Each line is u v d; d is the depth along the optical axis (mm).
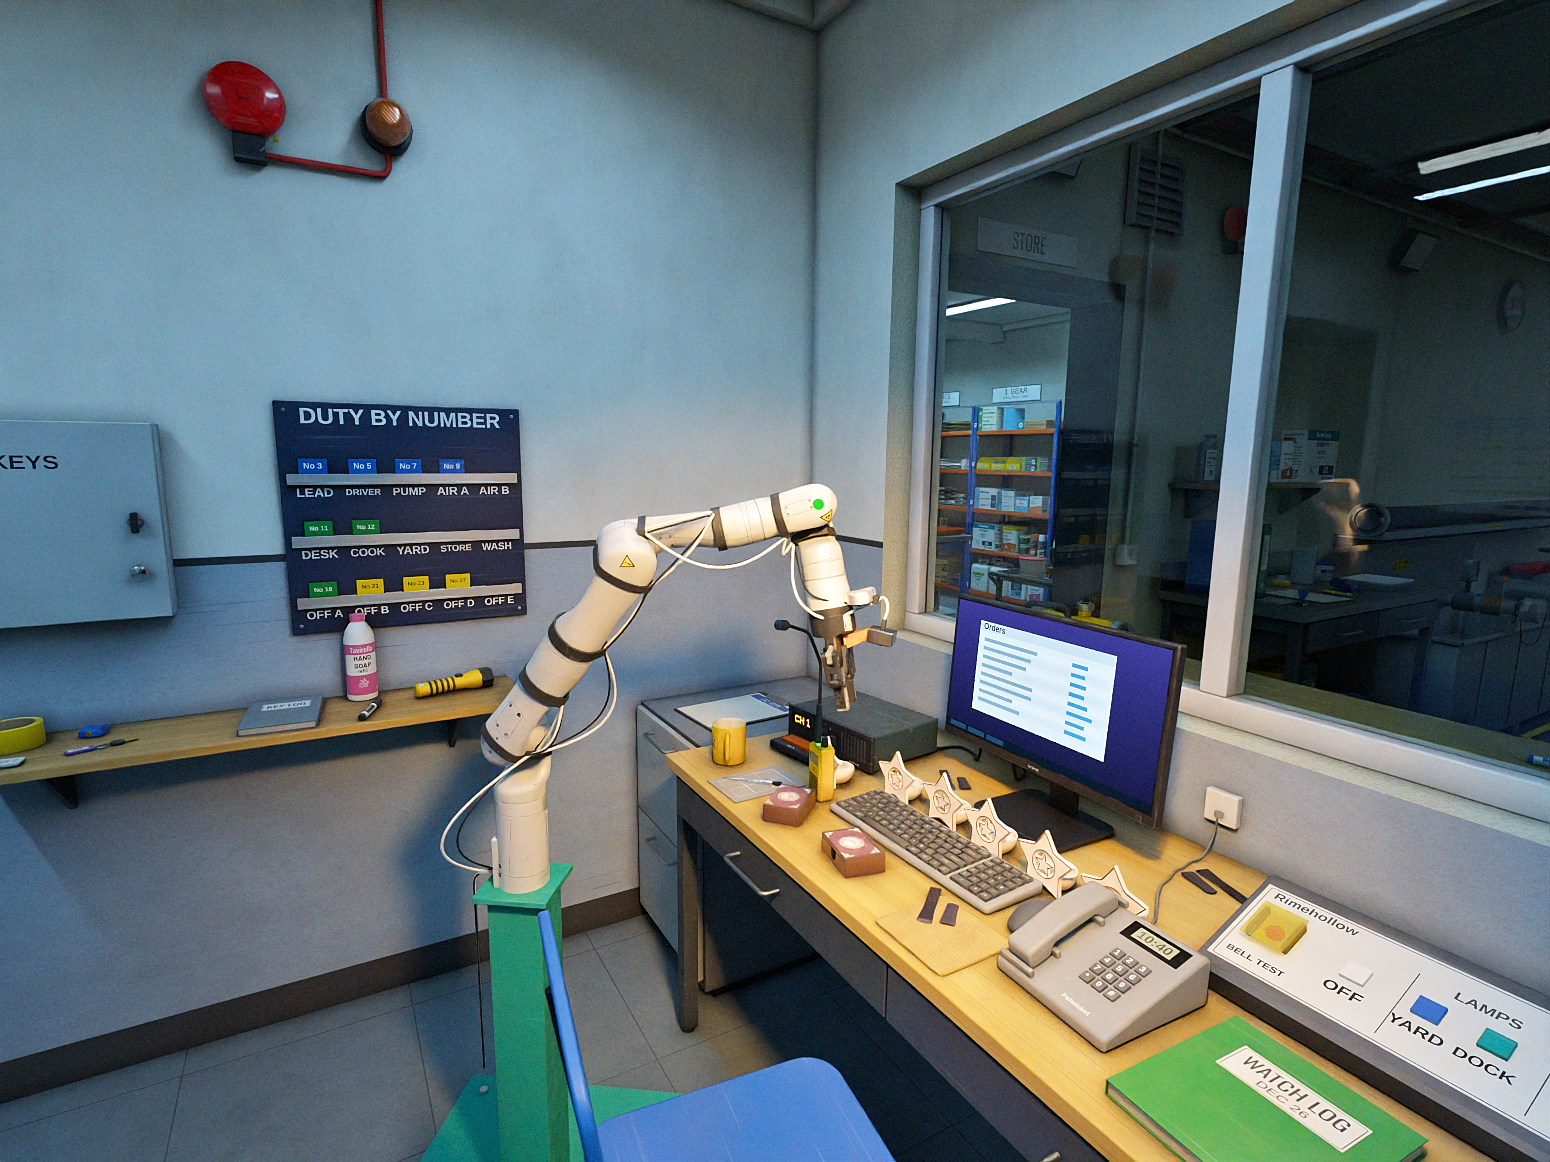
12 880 1733
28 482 1589
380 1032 2011
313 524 1902
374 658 1978
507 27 1976
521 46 1998
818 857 1442
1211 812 1472
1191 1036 1005
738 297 2393
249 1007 2004
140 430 1665
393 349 1953
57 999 1804
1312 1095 888
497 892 1426
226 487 1824
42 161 1593
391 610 2022
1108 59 1565
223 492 1823
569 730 2323
